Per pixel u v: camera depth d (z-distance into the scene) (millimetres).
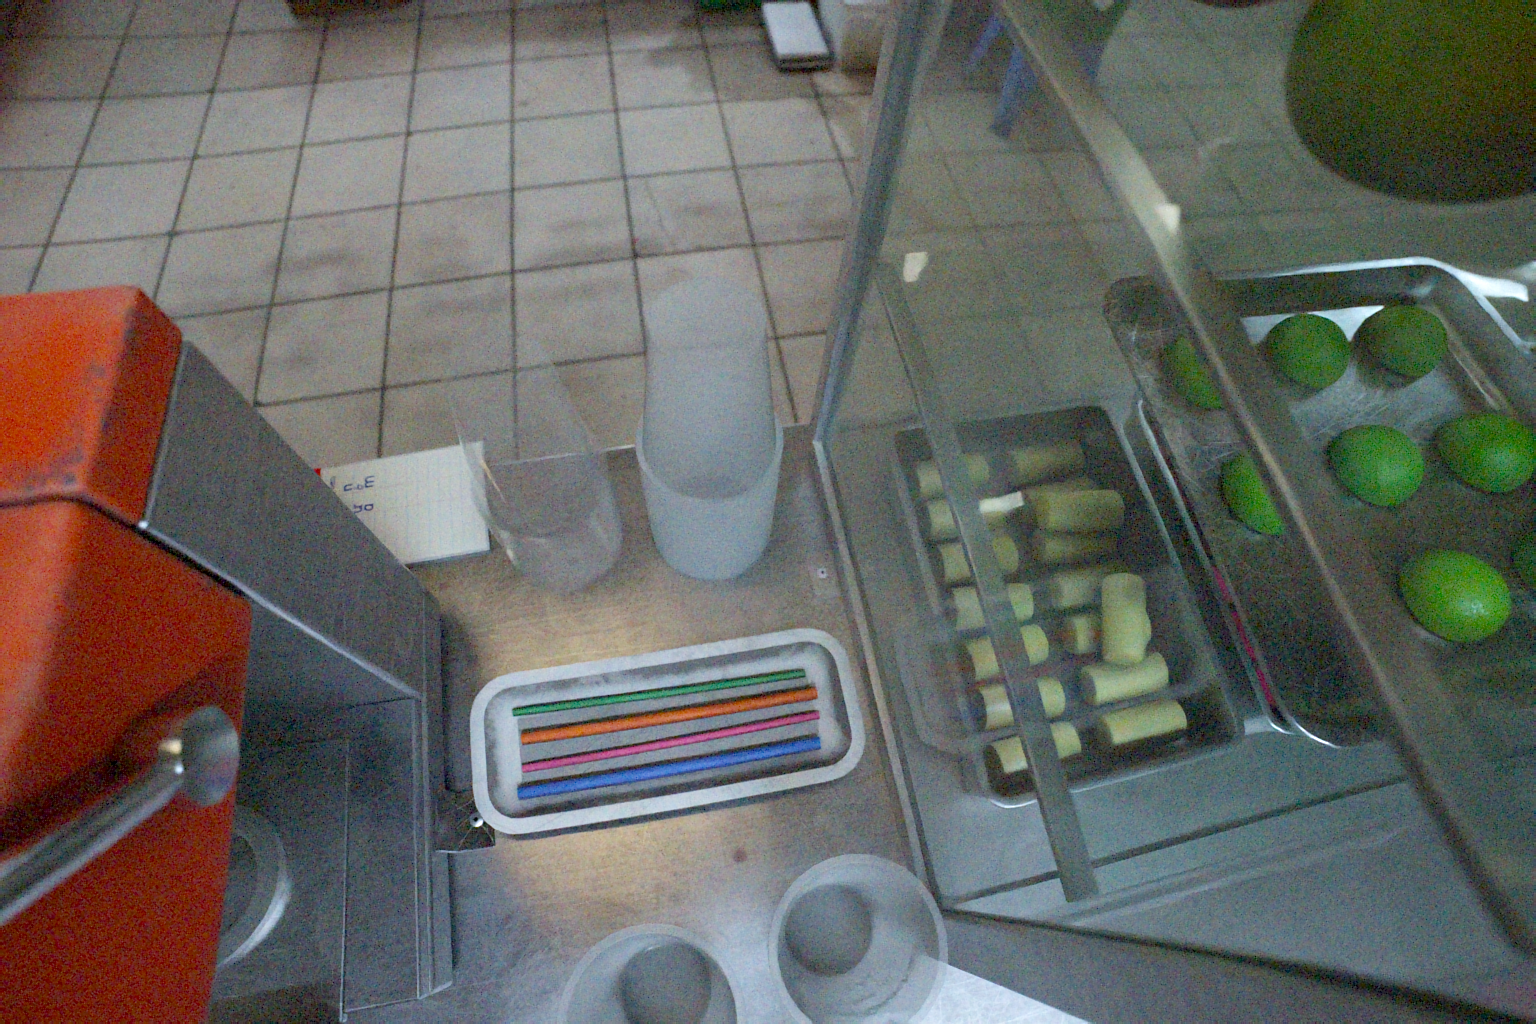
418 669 483
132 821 190
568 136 2075
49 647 195
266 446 326
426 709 487
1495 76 156
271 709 446
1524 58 153
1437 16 158
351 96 2122
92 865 198
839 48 2240
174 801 212
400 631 462
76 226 1832
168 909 223
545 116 2112
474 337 1735
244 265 1802
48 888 165
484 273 1825
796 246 1922
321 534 371
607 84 2195
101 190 1896
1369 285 441
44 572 200
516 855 491
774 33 2280
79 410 224
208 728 226
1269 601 346
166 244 1821
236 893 417
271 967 401
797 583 595
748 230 1938
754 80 2240
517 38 2288
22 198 1864
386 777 448
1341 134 183
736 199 1989
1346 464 376
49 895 186
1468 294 429
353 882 419
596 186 1985
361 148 2018
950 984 470
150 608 235
